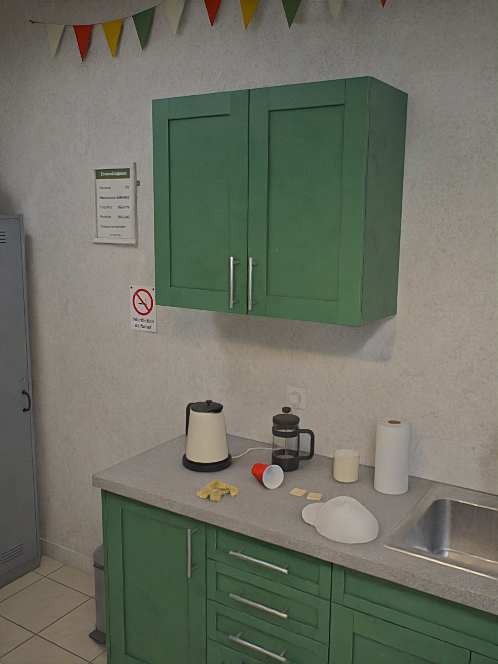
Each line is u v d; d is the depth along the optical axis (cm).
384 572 170.1
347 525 181.2
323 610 187.1
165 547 218.7
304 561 189.1
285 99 197.0
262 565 196.8
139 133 271.3
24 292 308.6
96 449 314.4
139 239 280.0
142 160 272.6
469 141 201.8
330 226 196.1
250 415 262.2
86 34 276.2
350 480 221.3
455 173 205.5
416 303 218.5
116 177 280.6
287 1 224.6
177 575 217.6
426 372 220.2
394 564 170.2
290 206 202.3
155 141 225.8
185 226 225.3
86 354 308.3
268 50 234.0
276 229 206.2
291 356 247.8
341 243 194.1
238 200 211.3
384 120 195.2
